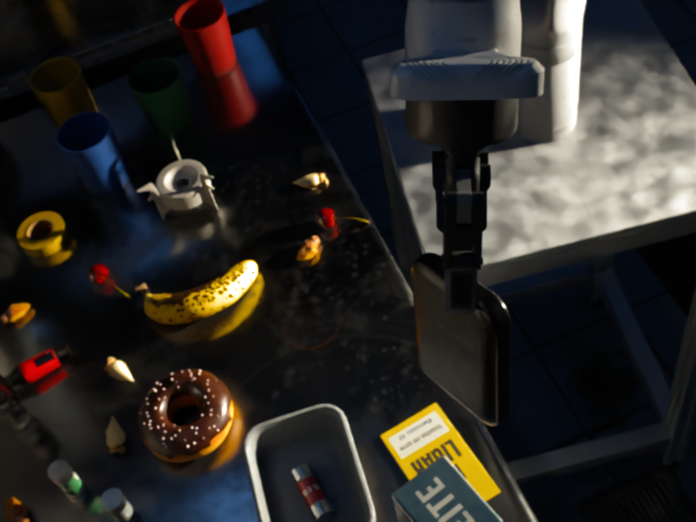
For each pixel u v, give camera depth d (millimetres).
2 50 1416
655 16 2648
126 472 1037
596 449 1772
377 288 1134
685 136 1301
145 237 1237
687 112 1327
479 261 629
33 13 1392
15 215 1295
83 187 1308
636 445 1765
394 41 2747
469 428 1008
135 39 1486
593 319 2098
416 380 1051
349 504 975
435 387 1043
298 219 1217
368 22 2814
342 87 2663
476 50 593
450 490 797
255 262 1185
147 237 1236
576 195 1268
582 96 1375
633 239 1251
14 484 1048
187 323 1144
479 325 684
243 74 1399
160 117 1296
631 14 1463
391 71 573
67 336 1159
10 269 1238
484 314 676
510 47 604
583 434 1942
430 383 1047
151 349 1129
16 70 1449
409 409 1031
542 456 1779
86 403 1097
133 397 1093
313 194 1238
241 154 1301
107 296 1187
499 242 1241
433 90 567
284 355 1097
